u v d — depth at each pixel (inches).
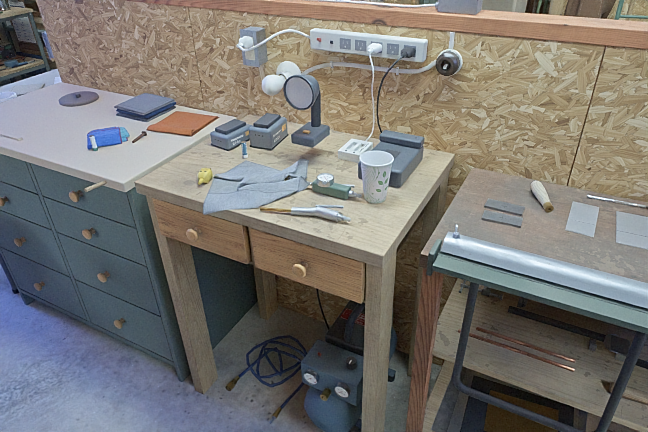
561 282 38.08
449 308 54.47
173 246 57.53
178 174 53.44
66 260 71.25
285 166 54.41
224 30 62.86
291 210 45.80
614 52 44.09
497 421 58.32
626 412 43.31
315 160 55.45
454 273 40.14
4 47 146.01
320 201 48.14
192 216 50.69
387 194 48.95
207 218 49.69
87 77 80.08
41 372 75.03
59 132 65.68
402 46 51.65
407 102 55.82
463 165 56.35
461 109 53.26
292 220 45.49
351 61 56.62
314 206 47.41
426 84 53.74
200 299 64.72
